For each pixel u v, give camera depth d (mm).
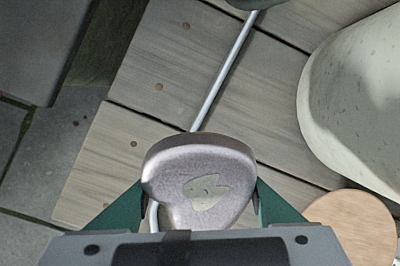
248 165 248
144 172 236
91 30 480
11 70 400
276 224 217
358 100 275
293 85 447
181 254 148
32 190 1154
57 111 1153
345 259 179
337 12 452
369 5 461
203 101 415
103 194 407
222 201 254
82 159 399
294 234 194
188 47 416
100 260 163
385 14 293
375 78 253
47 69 407
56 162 1163
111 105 402
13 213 1146
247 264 151
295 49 445
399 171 243
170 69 413
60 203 397
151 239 180
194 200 248
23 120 1133
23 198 1150
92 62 546
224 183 249
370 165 286
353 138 296
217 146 241
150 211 412
